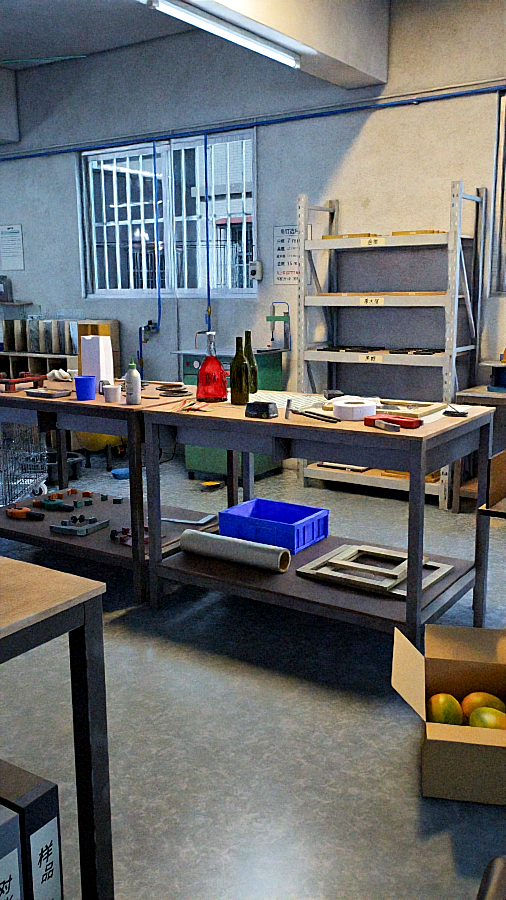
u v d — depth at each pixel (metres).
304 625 3.226
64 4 5.331
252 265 5.852
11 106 6.923
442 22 4.884
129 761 2.316
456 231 4.609
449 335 4.693
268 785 2.198
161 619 3.299
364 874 1.867
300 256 5.156
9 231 7.283
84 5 5.351
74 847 1.967
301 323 5.231
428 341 5.251
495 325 4.993
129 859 1.923
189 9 3.675
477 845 1.961
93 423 3.622
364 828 2.023
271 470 5.965
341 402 3.006
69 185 6.790
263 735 2.441
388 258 5.312
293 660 2.926
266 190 5.742
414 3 4.958
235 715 2.555
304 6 4.244
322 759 2.315
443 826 2.029
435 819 2.055
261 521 3.498
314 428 2.825
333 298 5.073
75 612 1.237
